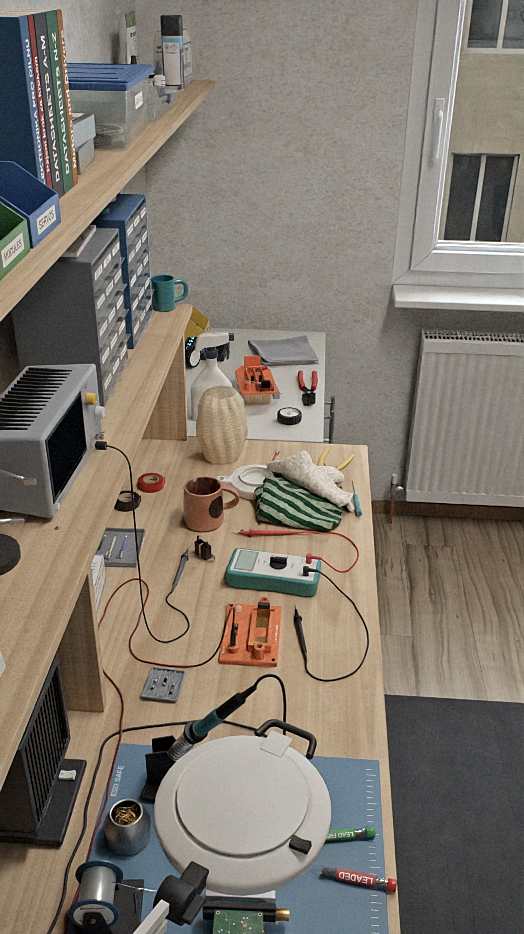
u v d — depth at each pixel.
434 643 2.652
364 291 2.835
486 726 2.361
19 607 1.052
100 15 2.081
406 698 2.449
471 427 2.932
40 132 1.126
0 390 1.536
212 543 1.765
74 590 1.082
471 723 2.369
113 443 1.408
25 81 1.063
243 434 2.018
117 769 1.270
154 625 1.547
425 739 2.319
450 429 2.942
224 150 2.637
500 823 2.096
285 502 1.827
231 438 1.988
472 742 2.312
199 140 2.627
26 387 1.277
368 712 1.375
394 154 2.608
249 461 2.054
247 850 0.752
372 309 2.865
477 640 2.666
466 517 3.250
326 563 1.642
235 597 1.617
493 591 2.874
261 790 0.805
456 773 2.223
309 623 1.557
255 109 2.570
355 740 1.326
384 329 2.898
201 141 2.628
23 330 1.455
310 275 2.820
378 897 1.102
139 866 1.135
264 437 2.157
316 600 1.613
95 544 1.176
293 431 2.186
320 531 1.807
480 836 2.064
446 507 3.233
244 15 2.443
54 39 1.162
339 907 1.090
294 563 1.649
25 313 1.439
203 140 2.626
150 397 1.556
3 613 1.042
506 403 2.877
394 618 2.750
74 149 1.277
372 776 1.265
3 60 1.053
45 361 1.482
